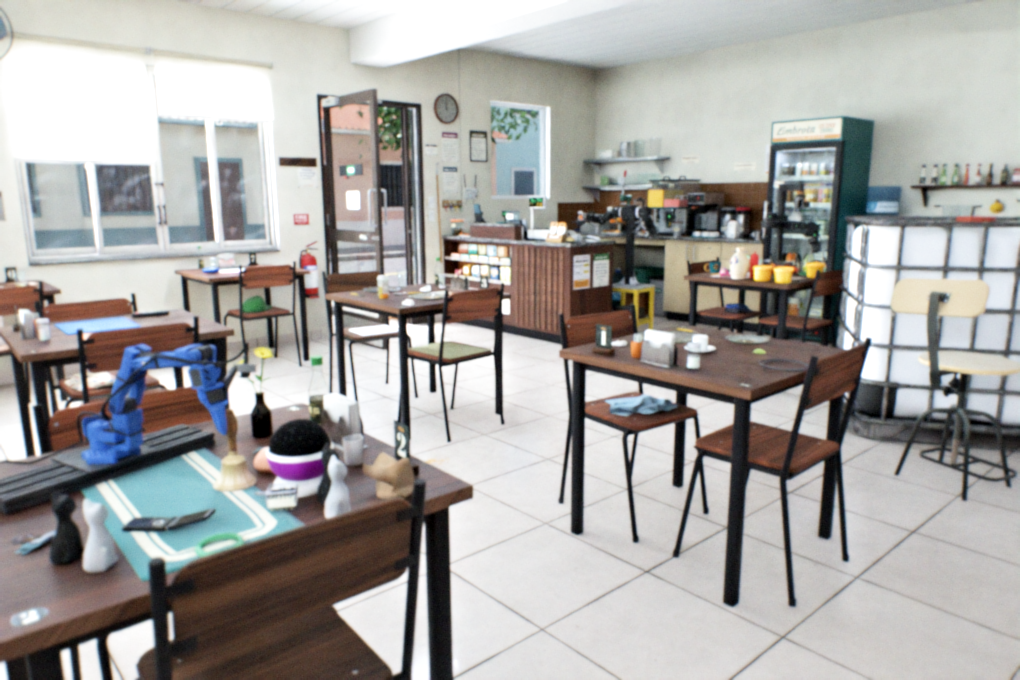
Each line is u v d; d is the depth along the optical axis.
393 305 3.860
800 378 2.352
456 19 5.402
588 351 2.692
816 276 4.673
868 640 2.160
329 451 1.336
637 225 6.459
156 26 5.523
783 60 6.998
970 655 2.087
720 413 4.413
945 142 6.046
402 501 1.220
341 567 1.179
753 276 5.021
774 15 6.144
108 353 2.792
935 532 2.846
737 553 2.301
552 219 8.633
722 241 7.040
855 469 3.503
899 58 6.225
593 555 2.679
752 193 7.422
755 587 2.455
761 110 7.236
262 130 6.255
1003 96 5.698
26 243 5.202
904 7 5.903
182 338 2.960
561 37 6.953
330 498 1.292
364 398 4.785
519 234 6.767
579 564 2.614
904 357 3.814
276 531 1.250
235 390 5.002
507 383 5.149
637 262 8.682
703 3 5.747
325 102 6.354
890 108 6.332
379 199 6.021
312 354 6.135
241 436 1.755
